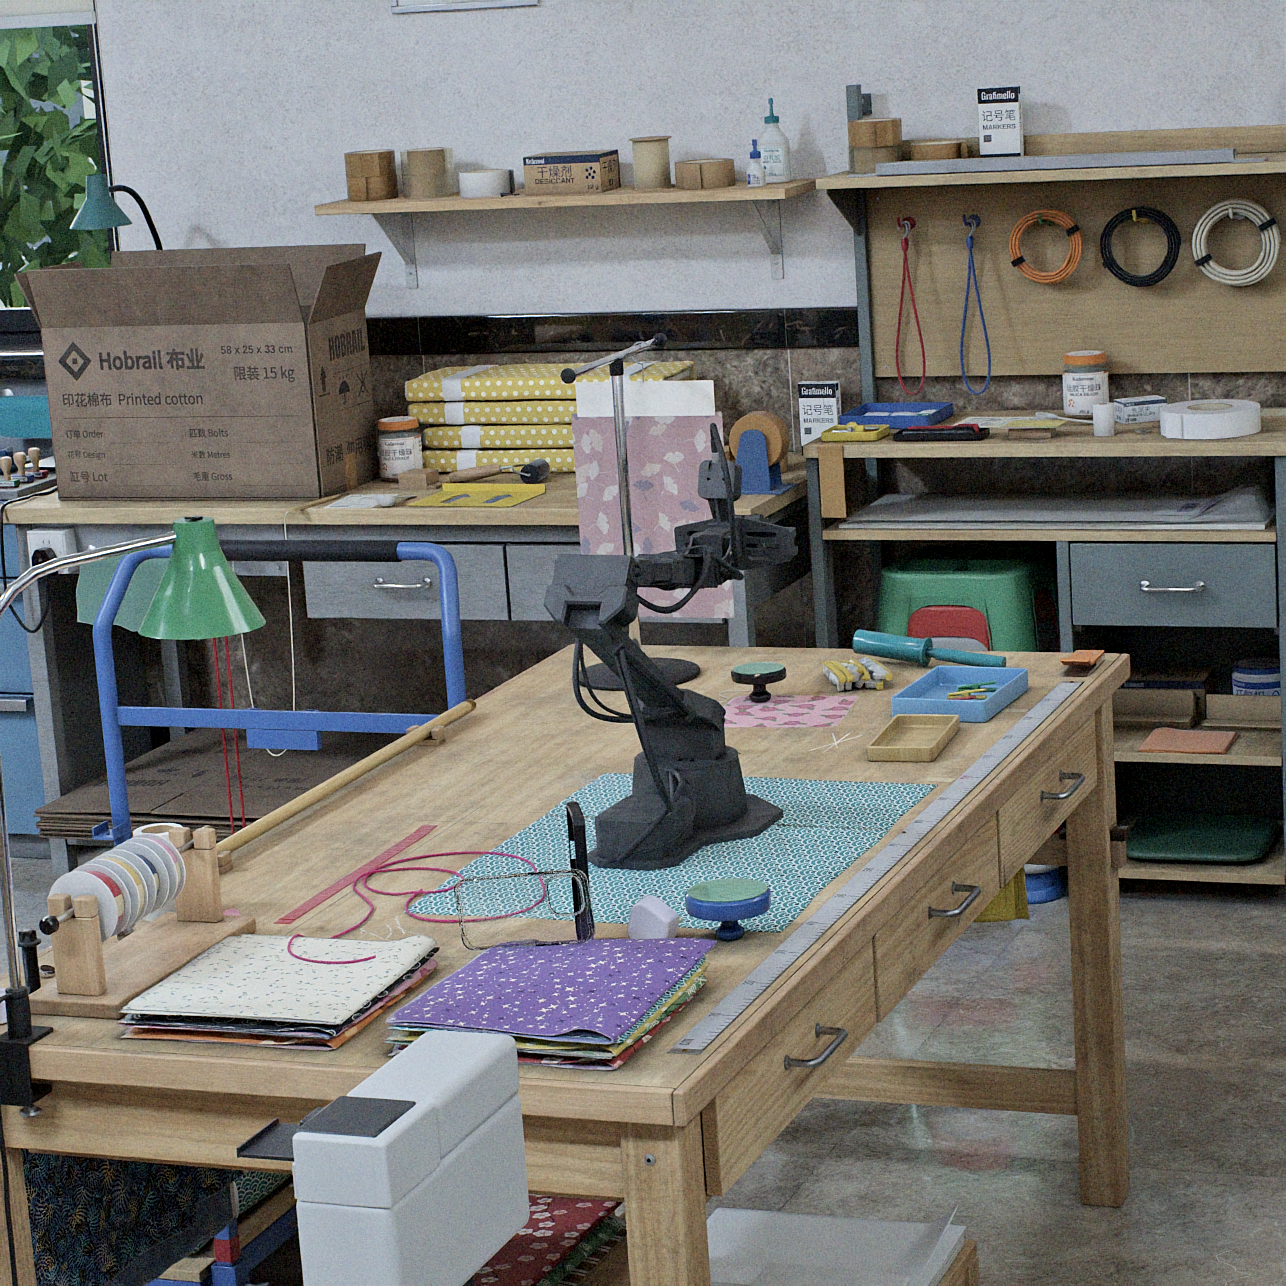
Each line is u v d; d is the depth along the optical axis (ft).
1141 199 20.375
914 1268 13.079
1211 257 20.138
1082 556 19.733
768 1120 10.790
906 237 20.885
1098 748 15.059
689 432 15.393
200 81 22.695
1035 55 20.572
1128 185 20.385
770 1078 10.801
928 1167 16.200
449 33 21.952
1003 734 13.875
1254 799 21.007
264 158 22.652
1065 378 20.450
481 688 22.904
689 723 12.669
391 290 22.533
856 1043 11.659
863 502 21.582
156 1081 10.540
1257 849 20.003
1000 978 18.982
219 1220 13.407
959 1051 17.815
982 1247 15.189
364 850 12.754
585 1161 10.224
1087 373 20.358
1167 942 19.430
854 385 21.421
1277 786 20.933
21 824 22.795
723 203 21.531
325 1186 8.318
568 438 21.288
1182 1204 15.530
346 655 23.230
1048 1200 15.687
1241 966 18.907
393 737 22.823
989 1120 16.772
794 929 11.389
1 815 10.589
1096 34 20.405
